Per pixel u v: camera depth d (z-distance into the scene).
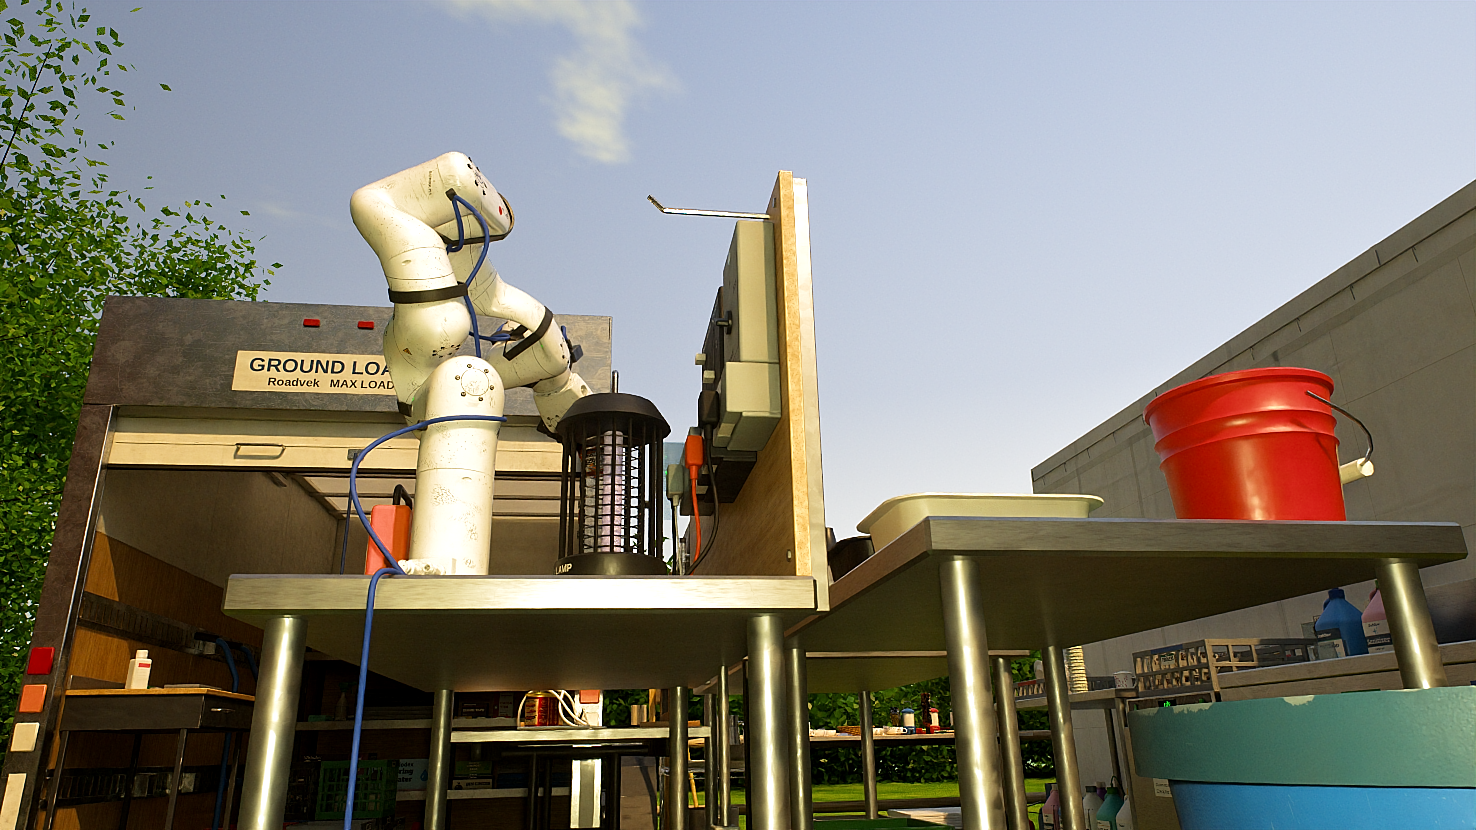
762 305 1.185
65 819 3.317
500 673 1.649
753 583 1.012
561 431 1.146
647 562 1.057
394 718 5.984
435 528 1.129
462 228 1.296
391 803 5.083
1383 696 0.447
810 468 1.096
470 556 1.133
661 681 1.920
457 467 1.156
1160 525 0.977
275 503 5.398
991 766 0.902
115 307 3.577
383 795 4.899
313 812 4.893
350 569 6.611
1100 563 0.999
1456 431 3.280
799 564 1.042
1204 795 0.577
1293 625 4.023
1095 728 5.590
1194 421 1.111
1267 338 4.239
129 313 3.577
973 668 0.930
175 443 3.514
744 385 1.146
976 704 0.919
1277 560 1.007
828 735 6.379
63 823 3.305
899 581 1.078
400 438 3.645
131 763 3.744
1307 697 0.479
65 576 3.246
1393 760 0.439
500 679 1.775
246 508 4.955
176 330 3.582
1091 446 5.728
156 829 4.015
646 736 2.155
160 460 3.489
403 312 1.214
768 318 1.180
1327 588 1.204
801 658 1.756
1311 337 3.961
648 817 3.789
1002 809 0.895
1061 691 1.805
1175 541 0.974
